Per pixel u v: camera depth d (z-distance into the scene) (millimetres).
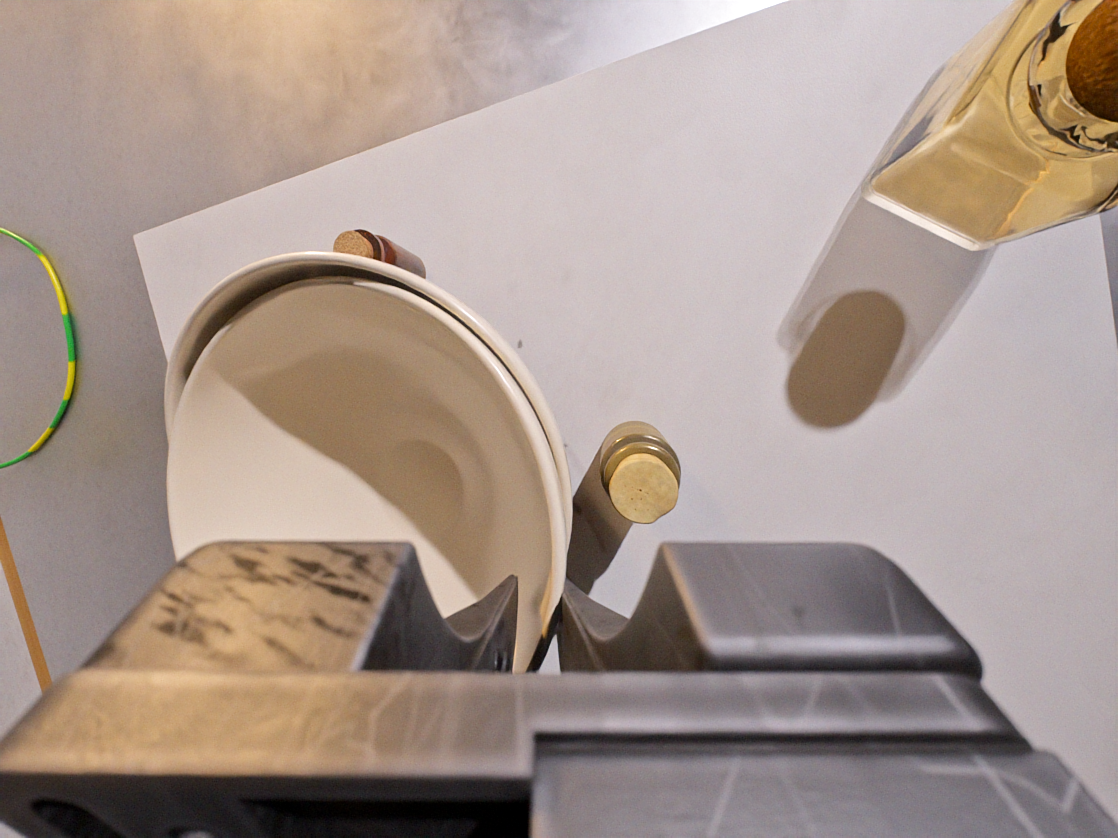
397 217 231
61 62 259
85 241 269
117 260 266
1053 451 190
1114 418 185
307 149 237
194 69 244
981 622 202
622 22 203
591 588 234
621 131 208
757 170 199
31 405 290
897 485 202
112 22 250
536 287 222
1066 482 190
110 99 256
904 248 192
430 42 220
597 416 224
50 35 258
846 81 189
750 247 203
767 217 200
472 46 216
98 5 251
